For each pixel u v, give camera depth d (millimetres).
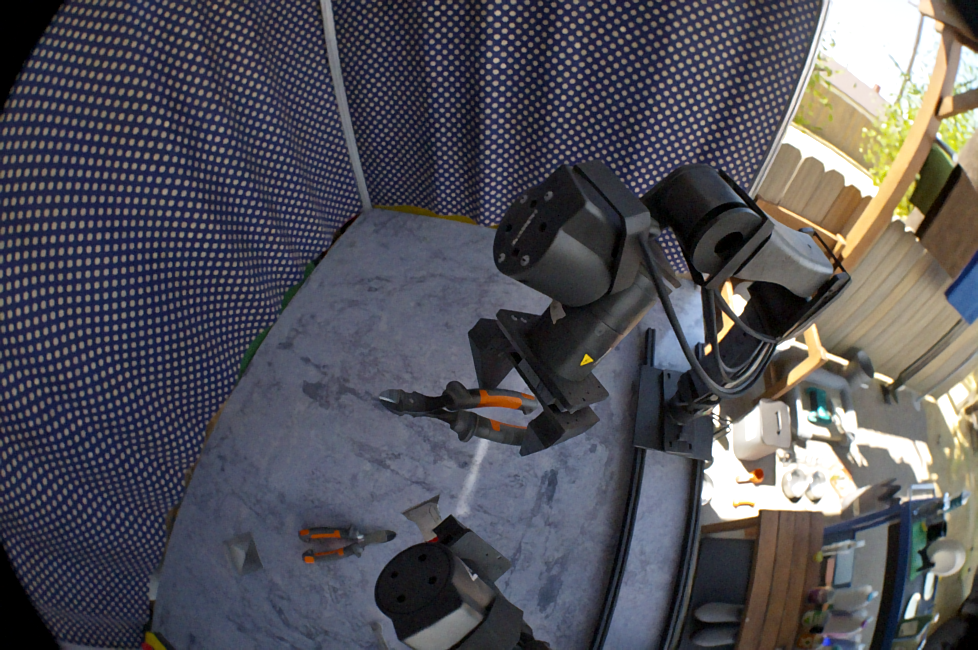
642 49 484
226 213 535
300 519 504
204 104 367
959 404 1342
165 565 356
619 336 244
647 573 483
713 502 1281
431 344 745
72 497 165
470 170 862
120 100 183
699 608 962
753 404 1565
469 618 132
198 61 296
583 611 446
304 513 512
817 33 263
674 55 465
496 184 875
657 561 495
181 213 416
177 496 455
